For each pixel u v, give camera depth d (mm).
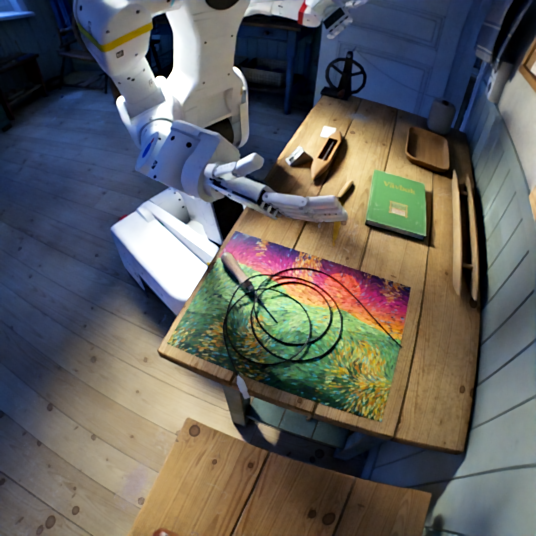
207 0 541
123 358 1333
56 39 2981
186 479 479
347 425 536
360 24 1744
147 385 1272
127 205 1883
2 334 1323
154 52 2778
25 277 1539
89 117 2569
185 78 726
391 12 1598
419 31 1621
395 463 838
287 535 427
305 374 588
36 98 2989
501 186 749
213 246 1132
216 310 659
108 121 2501
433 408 548
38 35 2774
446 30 1539
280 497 470
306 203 387
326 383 579
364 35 1785
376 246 778
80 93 2939
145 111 706
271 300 678
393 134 1100
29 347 1305
